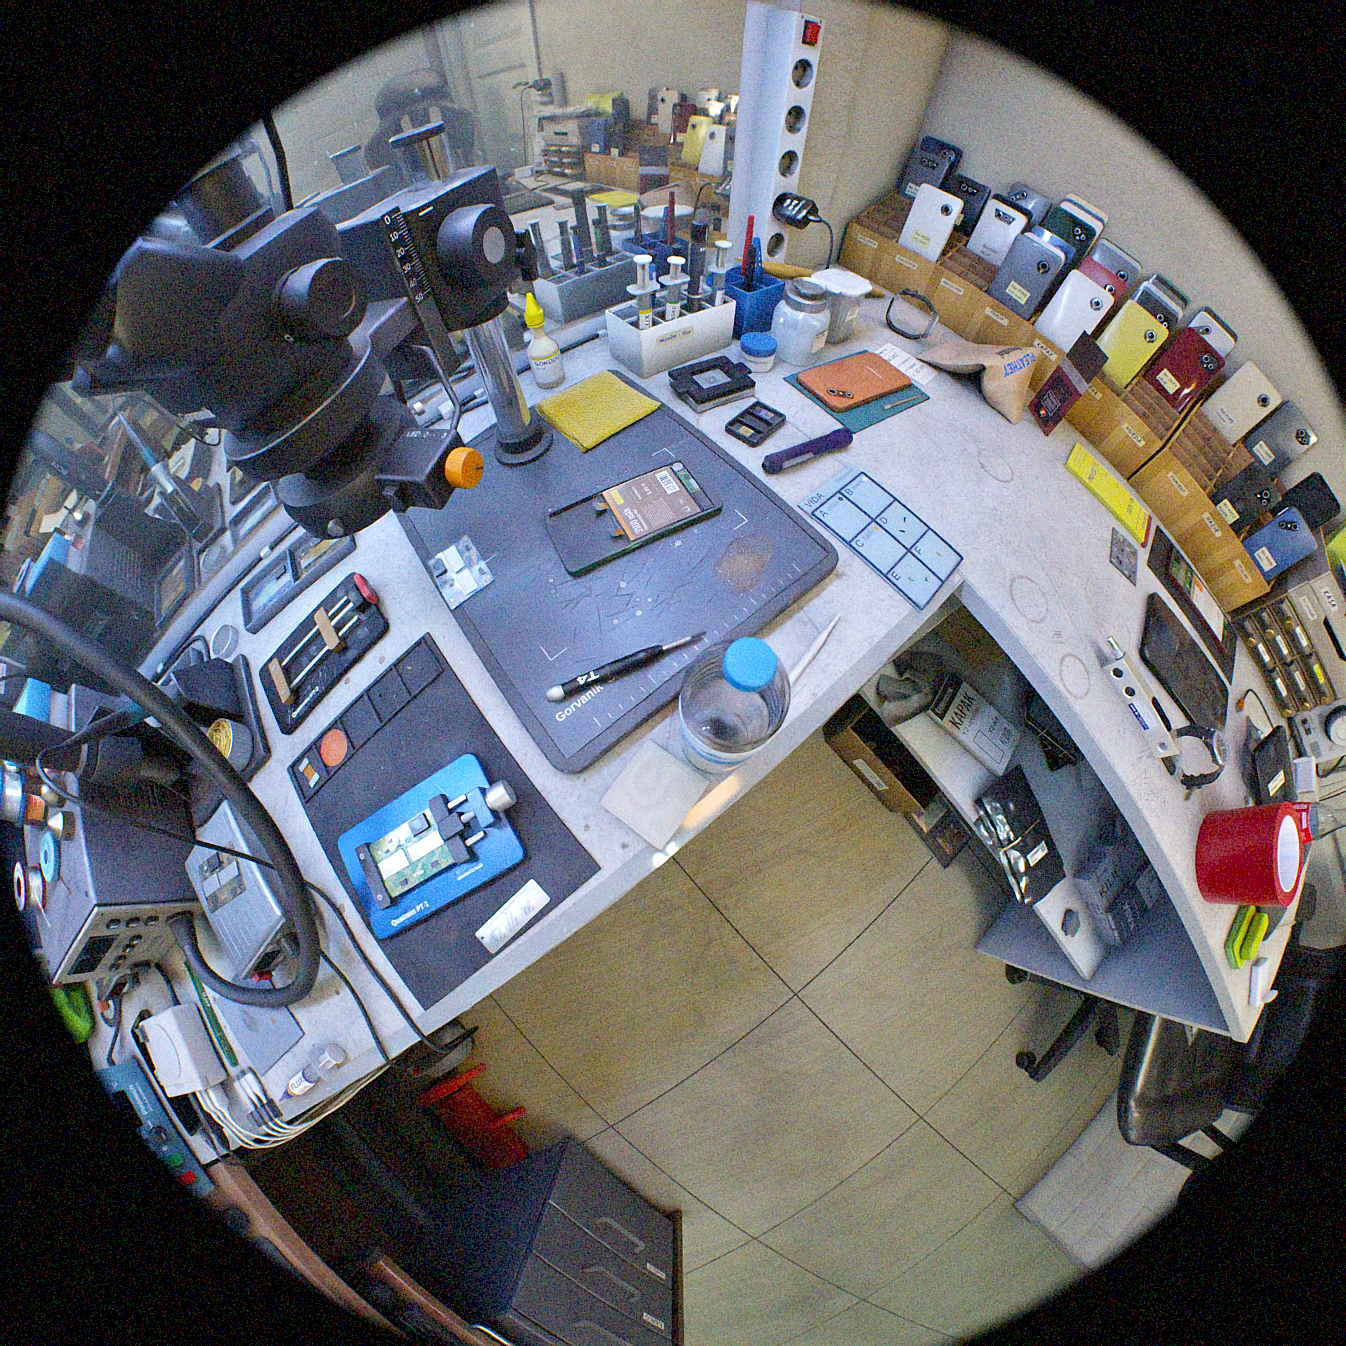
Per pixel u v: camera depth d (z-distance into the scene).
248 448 0.126
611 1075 0.822
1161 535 0.412
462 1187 0.670
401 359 0.204
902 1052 0.840
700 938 0.936
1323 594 0.222
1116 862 0.569
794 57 0.181
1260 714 0.339
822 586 0.357
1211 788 0.308
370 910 0.259
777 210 0.376
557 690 0.298
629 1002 0.884
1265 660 0.338
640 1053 0.844
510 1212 0.491
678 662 0.317
